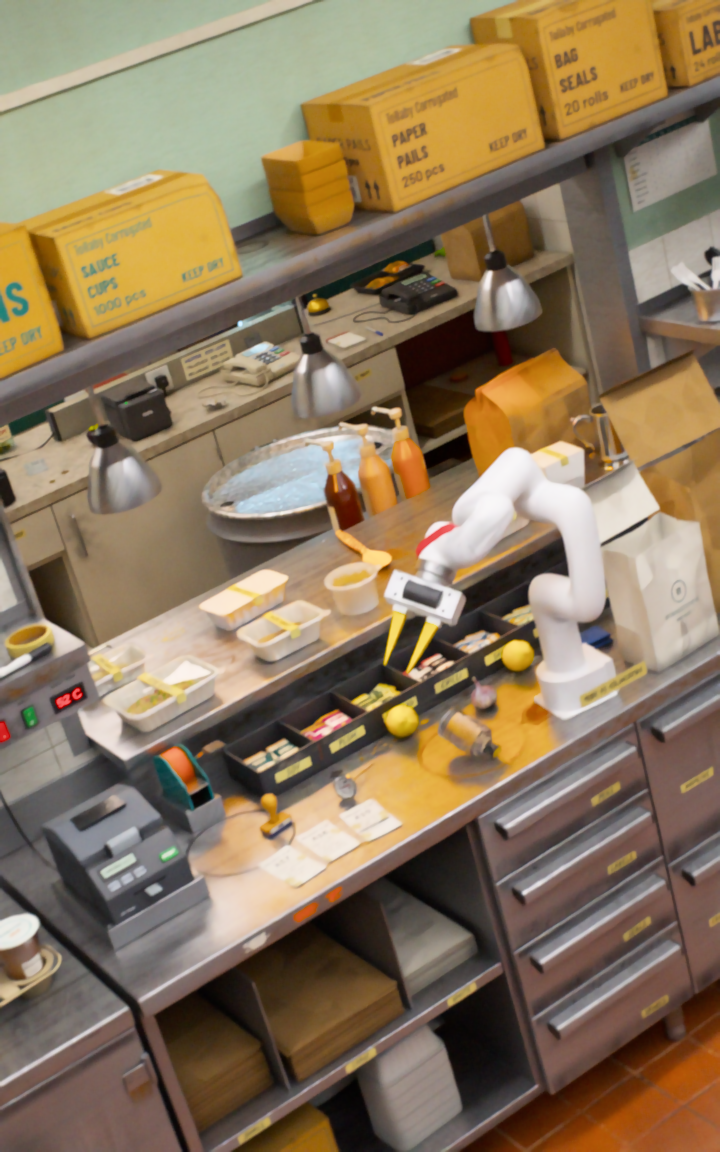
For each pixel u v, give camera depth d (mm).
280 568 4375
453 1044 4029
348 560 4315
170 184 3453
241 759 3848
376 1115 3786
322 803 3660
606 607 4091
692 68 3976
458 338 7009
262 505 5360
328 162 3592
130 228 3359
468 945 3742
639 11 3862
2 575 3666
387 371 6171
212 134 3695
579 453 4264
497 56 3700
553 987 3761
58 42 3481
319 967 3727
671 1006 3967
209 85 3667
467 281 6490
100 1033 3191
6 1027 3249
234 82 3695
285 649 3935
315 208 3604
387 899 3924
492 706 3834
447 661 3972
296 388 4024
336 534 4446
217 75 3672
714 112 4289
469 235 6375
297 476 5500
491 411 4409
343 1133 3863
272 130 3765
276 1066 3525
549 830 3656
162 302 3427
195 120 3668
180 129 3655
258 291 3509
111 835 3417
